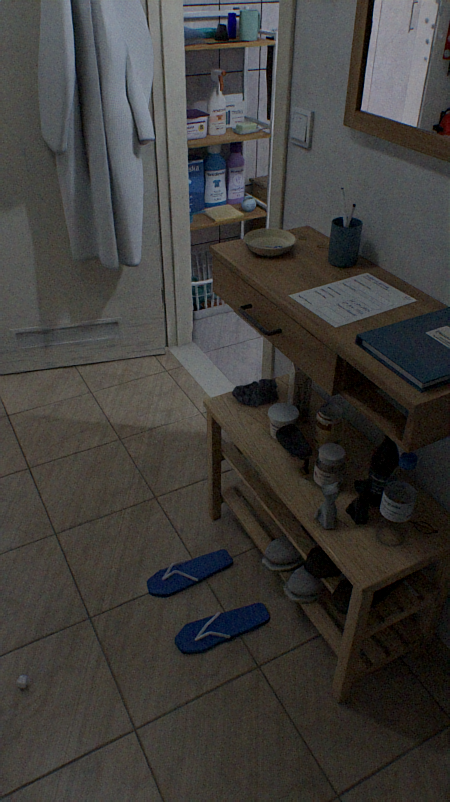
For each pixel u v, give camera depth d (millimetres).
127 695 1498
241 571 1793
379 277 1305
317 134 1414
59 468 2141
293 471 1465
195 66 2645
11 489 2058
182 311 2708
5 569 1796
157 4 2010
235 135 2649
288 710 1470
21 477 2104
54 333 2543
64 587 1747
